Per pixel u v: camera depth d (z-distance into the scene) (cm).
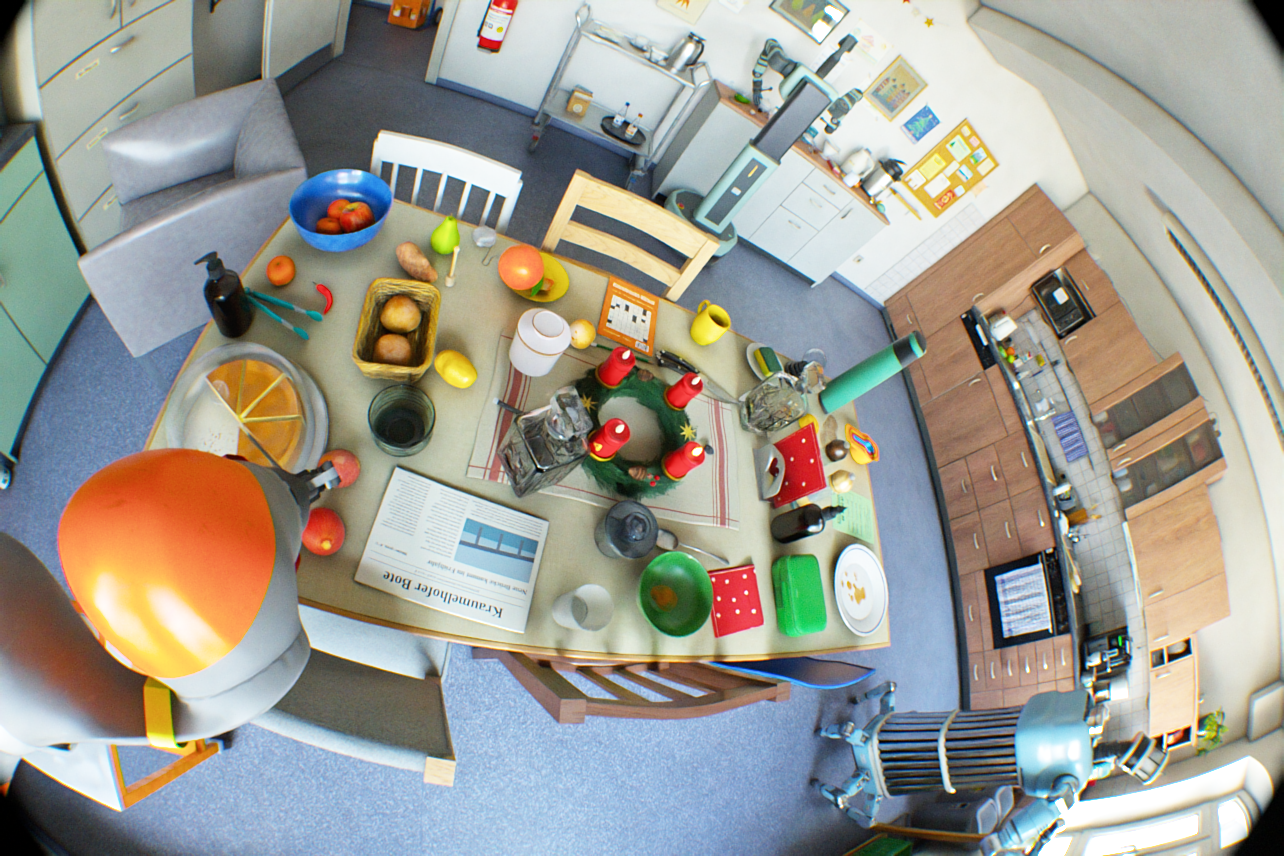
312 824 65.1
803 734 155.2
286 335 63.1
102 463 70.1
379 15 251.4
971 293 301.5
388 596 56.0
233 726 12.3
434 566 60.9
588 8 190.7
